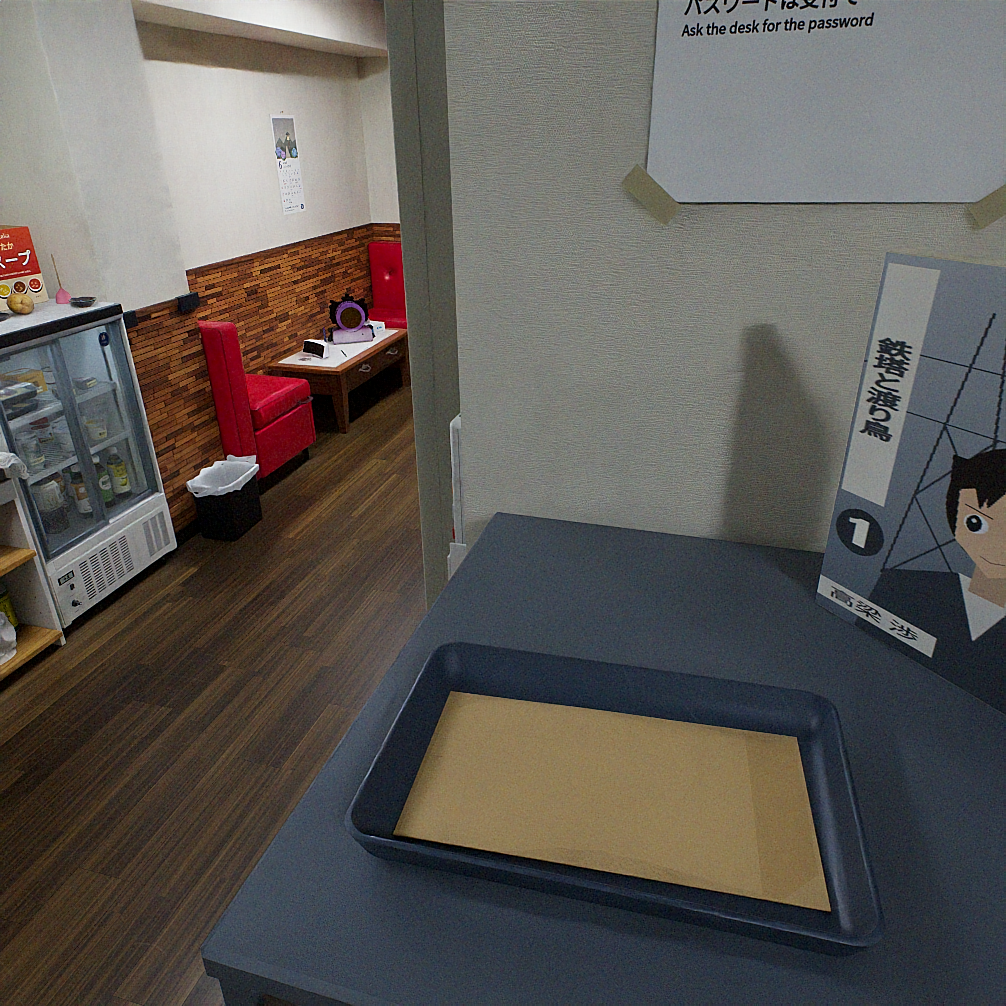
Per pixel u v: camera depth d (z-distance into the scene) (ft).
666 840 1.021
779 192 1.552
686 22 1.479
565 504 2.011
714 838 1.022
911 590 1.347
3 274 8.626
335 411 14.586
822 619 1.497
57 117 8.332
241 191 13.387
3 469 7.834
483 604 1.558
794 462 1.788
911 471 1.295
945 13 1.367
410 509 11.801
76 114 8.497
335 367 14.329
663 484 1.906
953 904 0.957
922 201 1.492
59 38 8.208
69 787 6.918
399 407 16.122
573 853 1.007
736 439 1.804
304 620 9.174
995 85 1.388
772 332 1.679
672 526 1.949
